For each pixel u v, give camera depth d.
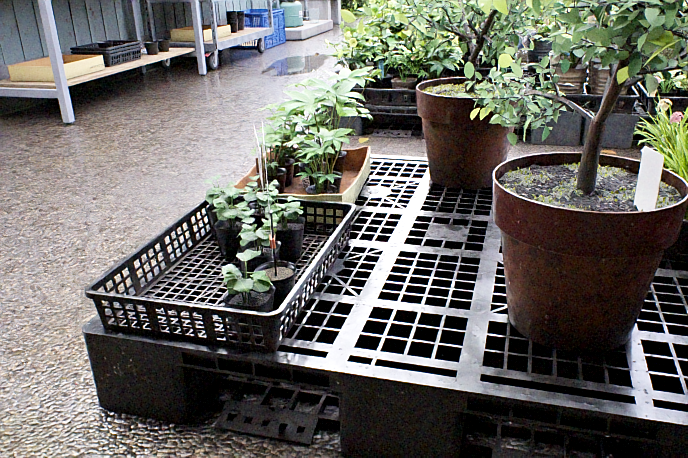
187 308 0.974
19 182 2.306
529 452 0.962
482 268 1.230
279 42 5.840
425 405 0.915
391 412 0.938
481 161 1.602
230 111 3.302
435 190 1.673
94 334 1.050
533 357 0.956
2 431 1.070
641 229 0.836
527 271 0.939
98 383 1.094
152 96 3.731
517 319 1.008
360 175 1.571
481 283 1.174
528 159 1.068
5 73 3.395
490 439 1.020
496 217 0.962
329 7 7.089
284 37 5.945
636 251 0.851
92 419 1.092
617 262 0.869
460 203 1.555
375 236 1.385
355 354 0.975
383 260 1.274
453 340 1.037
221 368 1.004
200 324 1.064
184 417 1.072
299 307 1.072
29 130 3.037
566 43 0.954
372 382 0.926
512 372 0.923
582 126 2.565
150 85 4.070
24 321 1.400
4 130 3.050
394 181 1.720
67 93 3.078
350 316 1.079
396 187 1.676
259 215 1.358
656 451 0.861
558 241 0.865
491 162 1.613
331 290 1.188
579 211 0.834
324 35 6.447
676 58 0.817
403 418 0.936
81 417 1.098
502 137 1.591
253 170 1.693
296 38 6.110
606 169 1.032
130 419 1.089
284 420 1.052
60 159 2.567
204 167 2.414
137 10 4.464
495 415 0.888
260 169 1.427
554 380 0.903
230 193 1.279
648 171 0.845
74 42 3.882
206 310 0.966
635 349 0.967
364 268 1.273
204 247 1.353
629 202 0.902
